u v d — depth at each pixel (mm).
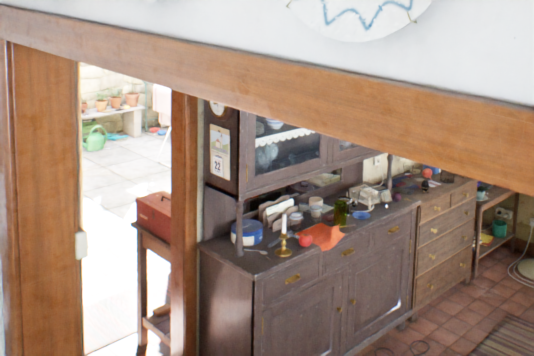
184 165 3123
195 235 3213
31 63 1275
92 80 7925
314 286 3286
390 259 3813
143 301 3732
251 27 724
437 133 540
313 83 640
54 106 1322
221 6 760
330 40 639
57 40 1056
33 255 1329
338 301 3461
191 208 3171
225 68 740
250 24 725
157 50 841
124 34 898
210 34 780
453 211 4366
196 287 3262
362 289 3624
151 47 851
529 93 494
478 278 4770
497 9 507
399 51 579
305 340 3290
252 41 725
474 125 514
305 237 3216
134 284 4476
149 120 8629
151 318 3722
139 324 3752
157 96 6955
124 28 918
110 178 6593
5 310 1355
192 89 795
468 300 4446
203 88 777
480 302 4425
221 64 745
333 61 638
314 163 3398
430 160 551
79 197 1471
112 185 6392
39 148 1310
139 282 3708
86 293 4331
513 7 498
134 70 890
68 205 1374
